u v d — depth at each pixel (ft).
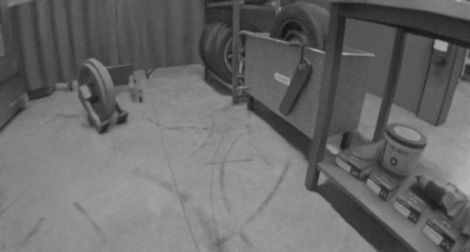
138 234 2.892
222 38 6.914
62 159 4.212
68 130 5.340
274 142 5.242
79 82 5.530
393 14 1.983
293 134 5.608
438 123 6.456
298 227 3.159
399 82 7.742
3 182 3.303
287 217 3.326
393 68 3.698
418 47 6.743
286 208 3.488
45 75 7.182
